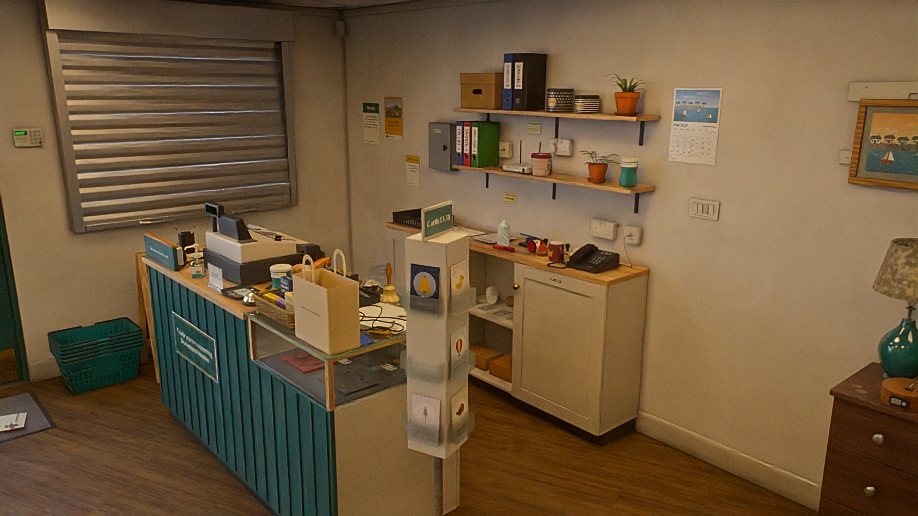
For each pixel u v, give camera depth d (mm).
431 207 2132
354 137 5386
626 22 3421
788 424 3133
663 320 3534
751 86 3013
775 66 2926
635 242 3547
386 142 5081
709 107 3167
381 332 2546
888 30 2608
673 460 3473
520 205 4160
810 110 2850
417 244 2148
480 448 3565
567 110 3630
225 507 3079
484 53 4184
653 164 3432
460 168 4209
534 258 3728
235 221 3143
